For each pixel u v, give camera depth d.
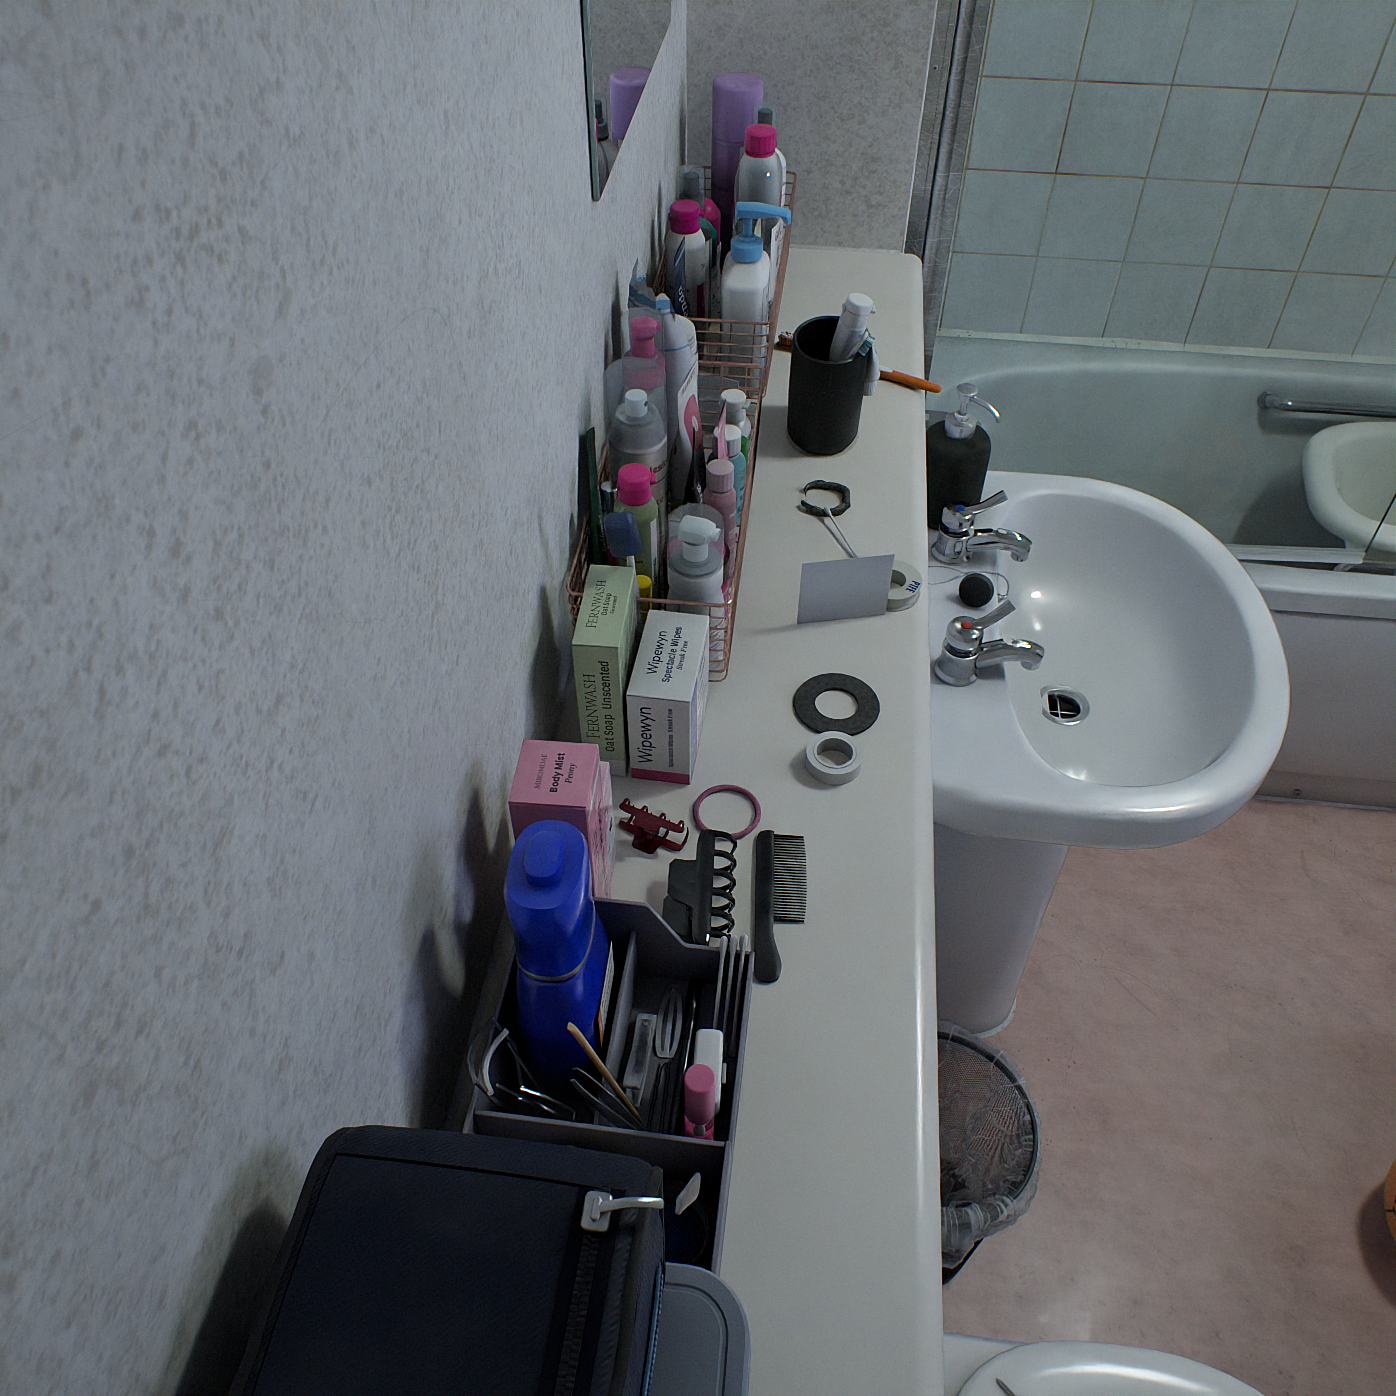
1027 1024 1.910
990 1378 1.193
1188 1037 1.895
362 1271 0.394
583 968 0.636
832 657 0.975
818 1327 0.630
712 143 1.329
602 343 0.976
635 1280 0.394
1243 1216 1.705
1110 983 1.960
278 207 0.388
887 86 1.320
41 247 0.273
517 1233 0.402
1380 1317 1.614
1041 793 1.185
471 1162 0.422
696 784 0.883
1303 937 2.021
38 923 0.295
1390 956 1.996
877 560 0.964
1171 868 2.118
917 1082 0.724
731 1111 0.666
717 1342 0.502
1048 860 1.572
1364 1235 1.687
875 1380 0.613
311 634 0.445
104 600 0.311
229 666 0.383
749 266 1.153
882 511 1.107
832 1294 0.641
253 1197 0.438
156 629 0.337
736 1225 0.666
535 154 0.708
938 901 1.644
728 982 0.731
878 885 0.822
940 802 1.202
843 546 1.072
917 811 0.867
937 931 1.696
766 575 1.044
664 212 1.262
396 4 0.472
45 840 0.295
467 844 0.694
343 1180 0.415
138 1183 0.355
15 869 0.284
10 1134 0.291
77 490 0.295
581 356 0.896
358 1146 0.427
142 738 0.335
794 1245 0.659
